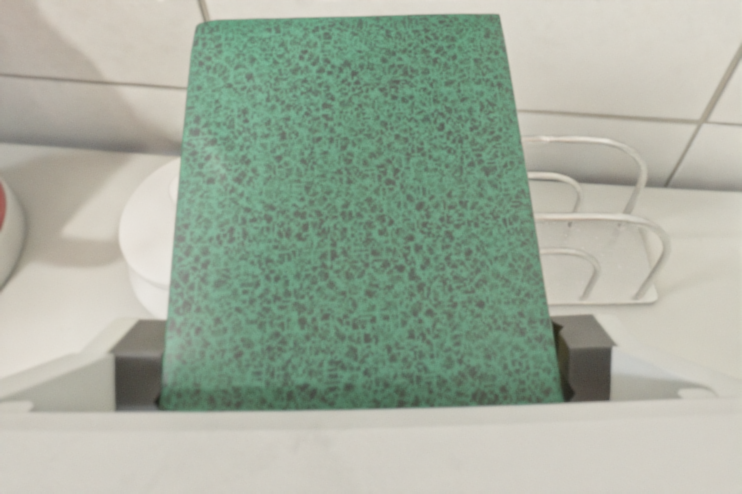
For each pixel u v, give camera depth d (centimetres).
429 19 13.5
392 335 10.5
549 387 10.4
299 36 12.9
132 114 39.2
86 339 31.5
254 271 10.7
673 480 6.1
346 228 11.2
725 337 33.5
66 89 37.8
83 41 34.7
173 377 9.8
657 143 39.2
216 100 12.1
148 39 34.4
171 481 5.9
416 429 6.9
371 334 10.4
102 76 36.7
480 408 7.5
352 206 11.4
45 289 33.3
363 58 12.9
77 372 9.5
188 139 11.7
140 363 10.2
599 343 11.1
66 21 33.6
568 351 11.0
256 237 10.9
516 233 11.6
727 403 7.6
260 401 9.8
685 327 33.9
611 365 11.0
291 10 32.4
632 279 35.4
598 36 32.9
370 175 11.7
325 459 6.3
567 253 30.4
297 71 12.6
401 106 12.5
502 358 10.5
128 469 6.0
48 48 35.2
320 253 11.0
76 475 5.9
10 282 33.4
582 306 34.5
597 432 6.9
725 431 6.9
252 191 11.3
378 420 7.1
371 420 7.1
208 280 10.5
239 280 10.6
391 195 11.6
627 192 40.3
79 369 9.5
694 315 34.4
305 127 12.0
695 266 36.6
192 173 11.4
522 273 11.2
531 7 31.7
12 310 32.3
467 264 11.2
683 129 38.1
